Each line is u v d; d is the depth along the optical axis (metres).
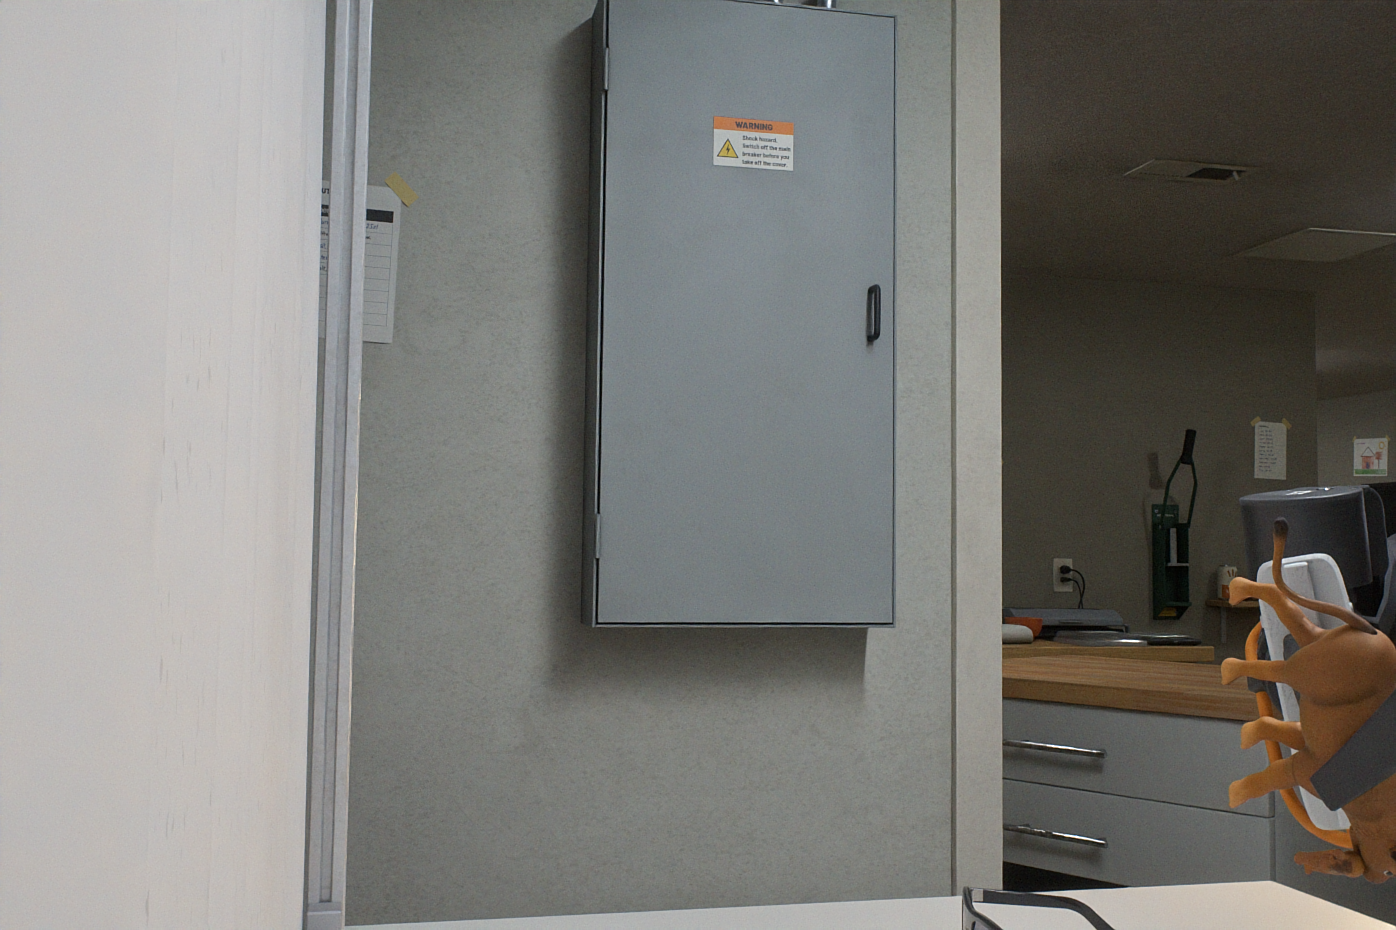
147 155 0.284
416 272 1.657
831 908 1.198
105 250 0.264
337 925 1.064
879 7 1.812
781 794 1.713
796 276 1.653
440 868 1.618
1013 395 4.684
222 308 0.476
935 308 1.801
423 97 1.673
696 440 1.613
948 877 1.754
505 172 1.689
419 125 1.670
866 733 1.742
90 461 0.257
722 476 1.617
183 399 0.437
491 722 1.642
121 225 0.271
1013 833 2.607
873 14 1.702
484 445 1.661
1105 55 2.662
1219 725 2.327
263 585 0.782
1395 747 0.458
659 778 1.681
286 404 0.849
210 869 0.524
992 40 1.826
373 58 1.663
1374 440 7.844
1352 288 4.895
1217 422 4.847
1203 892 1.273
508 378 1.673
